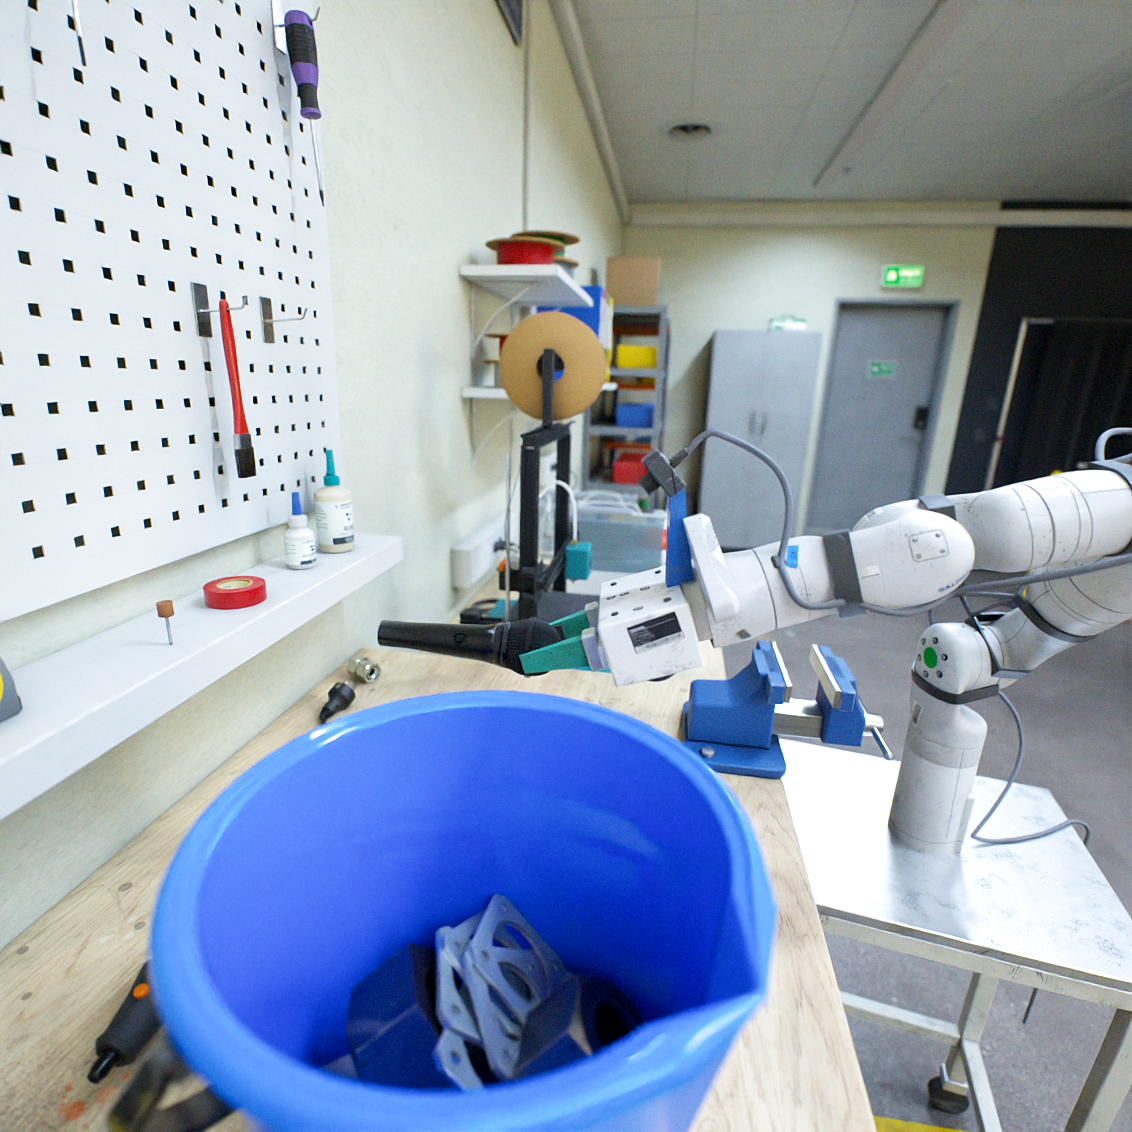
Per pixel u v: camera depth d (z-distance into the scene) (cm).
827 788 102.0
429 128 125.2
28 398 49.2
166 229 61.1
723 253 508.9
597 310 212.0
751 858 28.3
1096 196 449.1
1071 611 65.1
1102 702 294.1
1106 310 476.0
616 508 230.6
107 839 62.3
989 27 246.9
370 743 39.4
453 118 137.1
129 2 54.6
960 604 426.6
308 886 37.0
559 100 240.9
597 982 37.2
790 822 71.0
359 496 109.1
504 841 44.6
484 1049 38.1
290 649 91.8
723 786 33.3
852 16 244.3
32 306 51.0
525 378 119.9
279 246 78.7
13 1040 44.6
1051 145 361.7
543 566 118.1
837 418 540.2
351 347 102.3
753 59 279.7
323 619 100.4
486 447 182.2
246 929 31.4
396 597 127.9
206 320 67.1
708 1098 42.9
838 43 264.1
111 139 54.4
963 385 506.8
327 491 86.2
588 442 375.1
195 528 68.2
